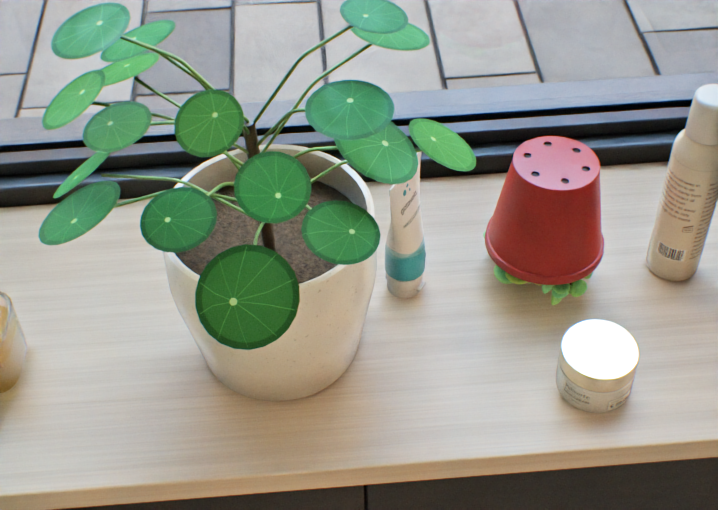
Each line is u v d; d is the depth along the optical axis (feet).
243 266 2.246
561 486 2.896
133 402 2.791
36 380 2.850
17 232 3.251
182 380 2.838
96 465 2.657
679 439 2.669
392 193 2.708
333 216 2.220
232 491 2.665
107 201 2.247
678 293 3.011
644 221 3.218
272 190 2.008
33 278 3.114
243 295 2.232
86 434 2.723
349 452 2.666
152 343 2.930
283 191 2.009
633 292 3.018
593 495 2.942
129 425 2.740
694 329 2.917
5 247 3.207
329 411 2.755
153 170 3.328
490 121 3.374
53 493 2.611
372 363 2.862
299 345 2.543
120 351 2.913
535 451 2.655
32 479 2.633
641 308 2.975
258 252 2.251
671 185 2.839
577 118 3.374
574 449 2.657
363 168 2.208
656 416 2.719
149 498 2.659
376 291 3.045
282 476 2.634
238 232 2.676
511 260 2.883
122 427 2.736
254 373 2.643
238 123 2.014
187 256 2.621
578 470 2.846
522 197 2.775
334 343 2.624
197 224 2.130
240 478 2.627
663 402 2.749
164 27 2.273
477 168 3.372
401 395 2.785
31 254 3.183
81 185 3.300
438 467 2.659
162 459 2.665
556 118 3.376
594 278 3.059
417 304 3.006
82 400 2.799
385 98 2.077
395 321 2.964
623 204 3.272
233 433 2.714
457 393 2.785
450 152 2.440
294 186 2.014
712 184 2.783
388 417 2.737
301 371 2.652
